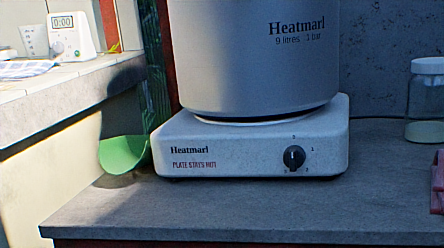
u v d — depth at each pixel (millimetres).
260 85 680
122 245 650
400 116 988
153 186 748
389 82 1015
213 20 657
